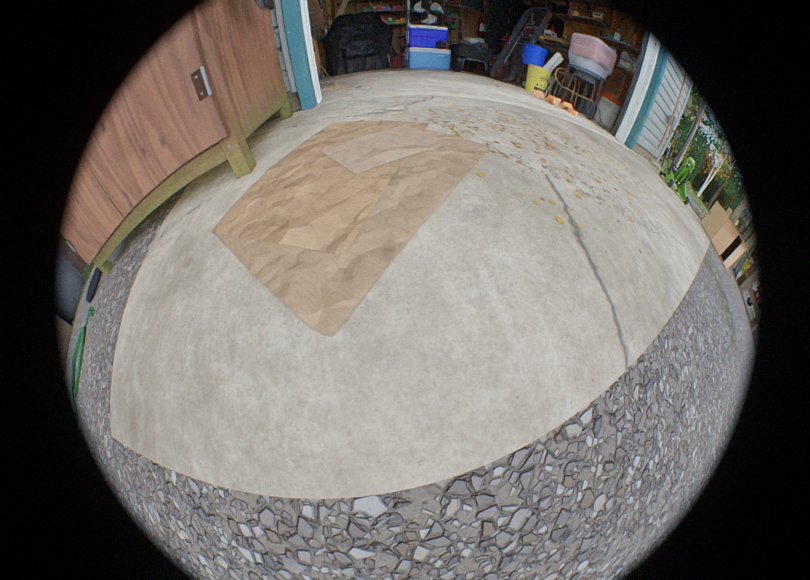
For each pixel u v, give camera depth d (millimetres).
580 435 109
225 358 141
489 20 1358
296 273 181
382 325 160
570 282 178
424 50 1911
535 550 62
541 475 98
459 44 1647
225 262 195
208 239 219
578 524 65
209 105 150
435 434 121
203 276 186
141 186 162
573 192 269
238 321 159
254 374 137
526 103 777
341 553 71
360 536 81
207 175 362
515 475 102
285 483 97
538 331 155
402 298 171
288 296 168
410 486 103
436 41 1788
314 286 174
